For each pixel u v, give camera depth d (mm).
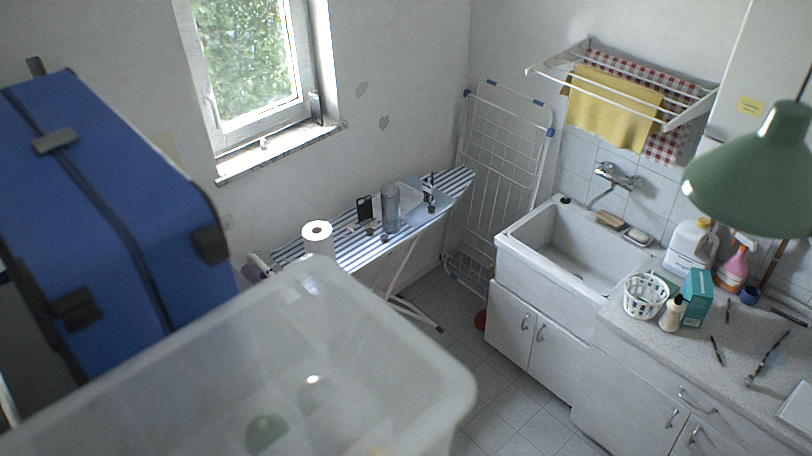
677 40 2213
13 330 995
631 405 2474
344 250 2672
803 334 2235
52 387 907
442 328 3441
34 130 794
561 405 3041
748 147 877
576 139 2775
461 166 3155
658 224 2646
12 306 1036
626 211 2748
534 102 2846
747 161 870
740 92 1826
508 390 3115
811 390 2017
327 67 2523
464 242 3524
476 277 3750
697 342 2217
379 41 2593
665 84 2216
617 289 2484
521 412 3015
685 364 2143
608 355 2440
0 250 774
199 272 708
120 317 661
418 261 3670
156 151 750
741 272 2324
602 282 2886
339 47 2458
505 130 3110
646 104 2067
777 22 1664
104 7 1780
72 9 1724
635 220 2732
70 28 1744
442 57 2924
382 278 3487
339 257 2638
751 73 1777
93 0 1751
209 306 745
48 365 938
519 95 2901
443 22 2811
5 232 635
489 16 2839
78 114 826
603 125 2309
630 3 2284
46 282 590
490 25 2860
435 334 3408
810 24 1607
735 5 2010
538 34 2673
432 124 3121
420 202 2925
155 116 2053
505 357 3276
